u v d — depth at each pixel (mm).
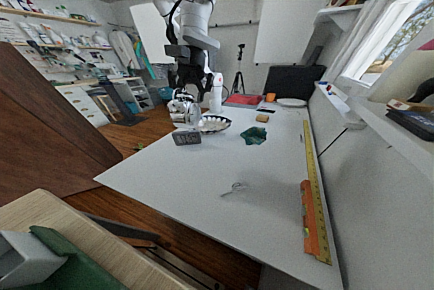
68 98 1815
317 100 972
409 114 174
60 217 255
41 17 1691
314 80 1091
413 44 300
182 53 272
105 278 169
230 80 2429
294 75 1103
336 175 419
